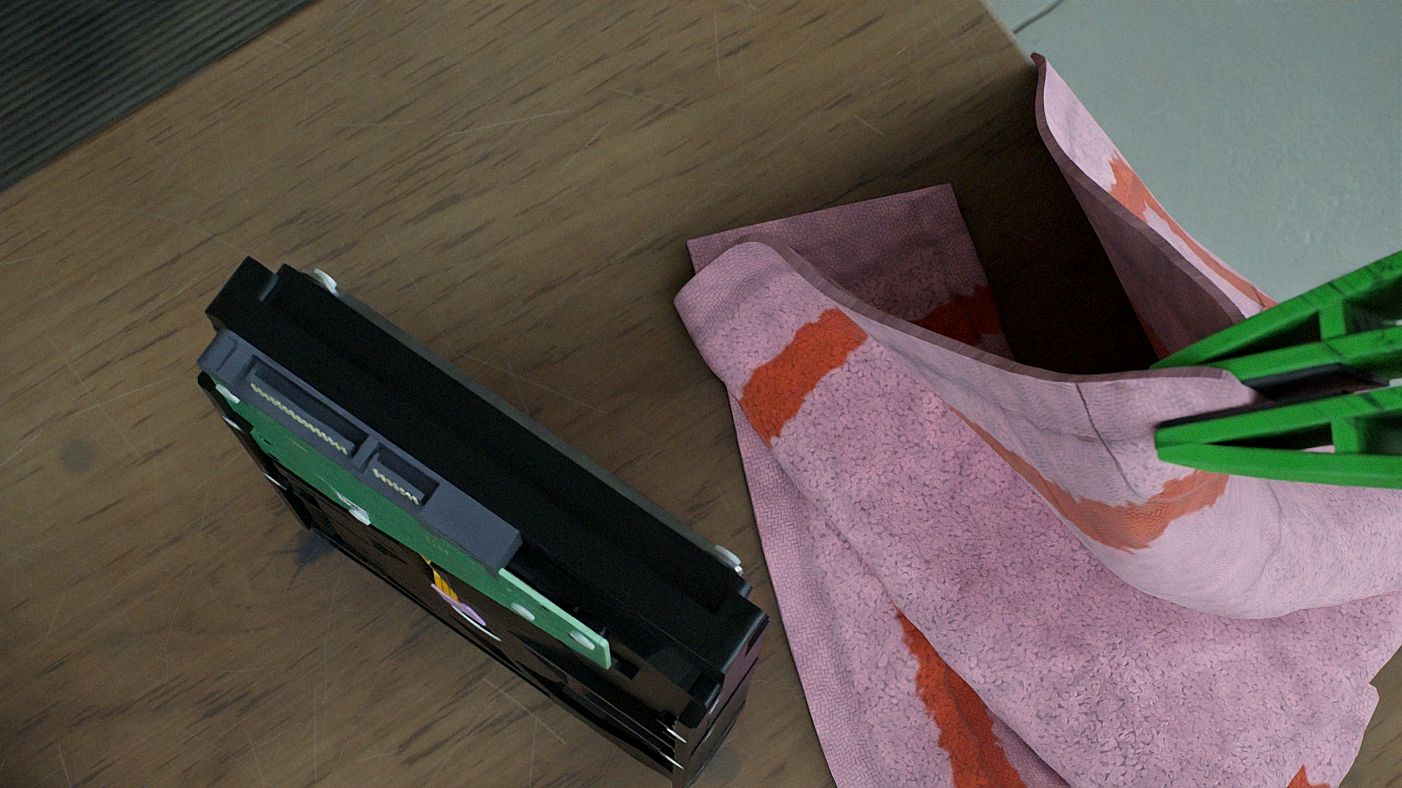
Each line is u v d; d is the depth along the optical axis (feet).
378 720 1.656
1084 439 1.182
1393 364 1.056
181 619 1.671
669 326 1.731
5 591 1.673
